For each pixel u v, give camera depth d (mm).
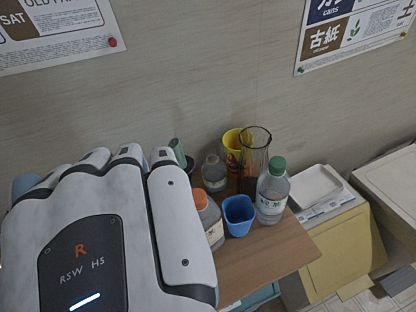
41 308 68
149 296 67
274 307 1085
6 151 419
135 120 480
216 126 586
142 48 388
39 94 375
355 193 849
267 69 524
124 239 79
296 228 522
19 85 356
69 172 102
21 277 74
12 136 405
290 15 453
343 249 786
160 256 76
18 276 75
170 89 462
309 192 826
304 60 546
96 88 403
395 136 1116
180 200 92
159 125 513
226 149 554
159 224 83
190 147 602
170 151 136
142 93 444
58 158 470
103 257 75
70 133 443
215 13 395
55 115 408
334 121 796
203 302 70
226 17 407
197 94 496
